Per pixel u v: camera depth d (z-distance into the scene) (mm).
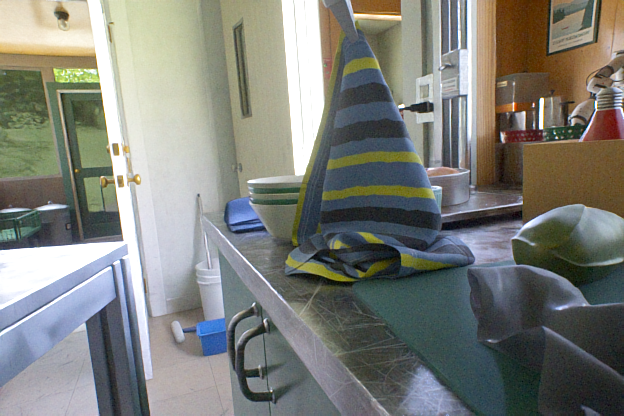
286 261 457
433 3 964
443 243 410
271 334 520
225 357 2156
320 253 421
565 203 535
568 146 523
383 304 310
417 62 1108
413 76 1130
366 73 417
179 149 2730
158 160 2693
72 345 2441
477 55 1015
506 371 213
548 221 298
